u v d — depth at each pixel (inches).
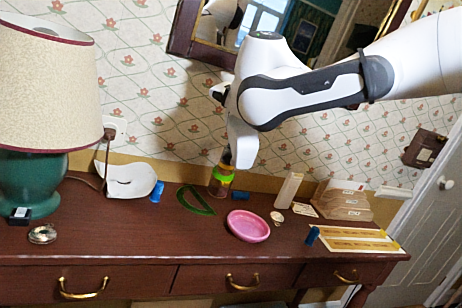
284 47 21.96
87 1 26.16
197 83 32.99
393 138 48.19
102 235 25.31
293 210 41.28
